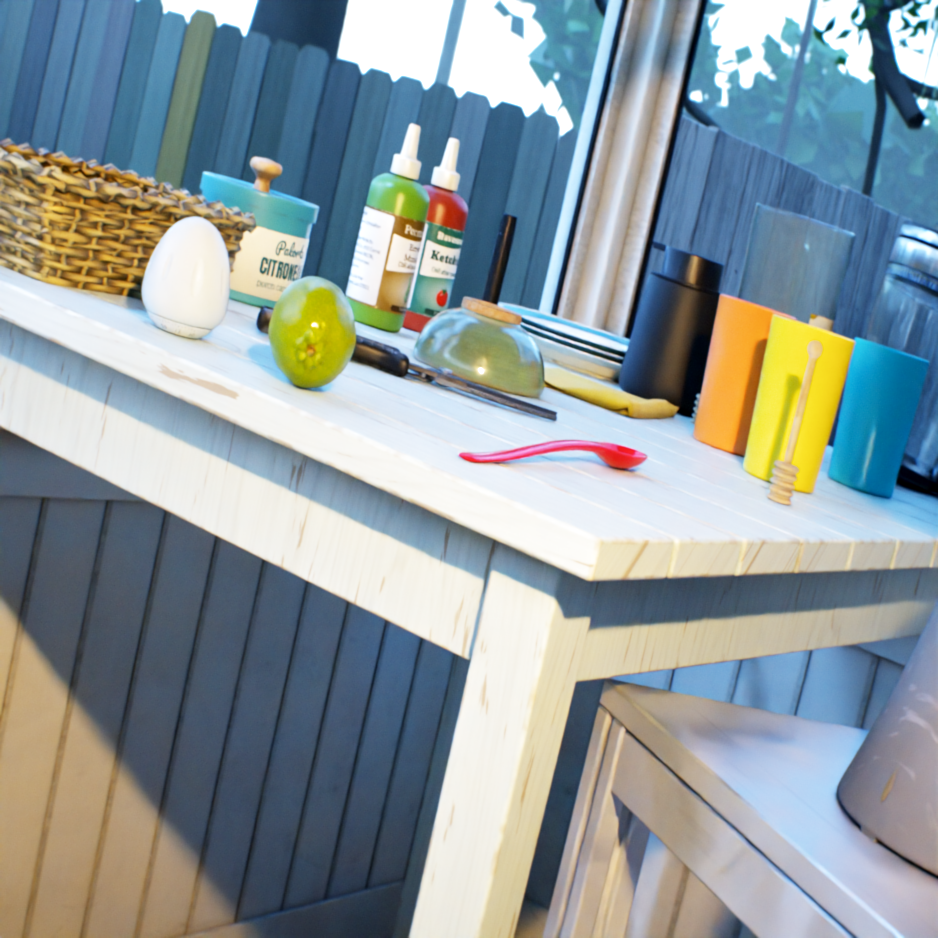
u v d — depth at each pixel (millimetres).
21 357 1334
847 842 1024
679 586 1238
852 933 931
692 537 1125
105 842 1942
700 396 1707
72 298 1306
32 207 1334
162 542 1906
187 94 7046
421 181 6443
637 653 1208
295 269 1658
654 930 2443
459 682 2264
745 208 2994
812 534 1310
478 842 1091
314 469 1185
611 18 2529
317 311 1197
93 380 1294
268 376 1232
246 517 1213
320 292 1206
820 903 961
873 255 3507
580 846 1227
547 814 2540
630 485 1265
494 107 6295
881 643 2290
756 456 1552
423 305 1872
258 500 1209
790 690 2358
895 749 1058
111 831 1946
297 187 6732
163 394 1258
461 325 1595
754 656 1378
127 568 1874
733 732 1191
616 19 2491
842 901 943
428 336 1607
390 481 1096
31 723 1806
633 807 1167
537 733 1090
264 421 1149
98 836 1930
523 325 2024
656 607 1215
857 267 3453
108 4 7305
